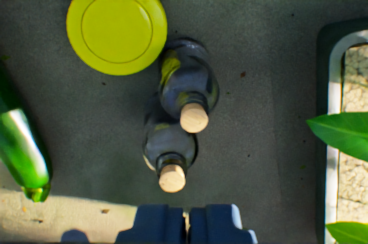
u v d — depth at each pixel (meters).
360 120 0.240
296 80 0.342
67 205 0.390
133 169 0.376
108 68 0.295
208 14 0.308
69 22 0.278
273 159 0.380
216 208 0.091
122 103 0.342
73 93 0.335
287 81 0.342
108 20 0.277
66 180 0.377
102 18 0.276
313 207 0.408
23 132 0.312
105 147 0.363
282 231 0.420
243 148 0.373
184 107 0.239
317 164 0.365
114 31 0.281
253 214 0.408
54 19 0.304
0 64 0.294
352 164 0.326
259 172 0.386
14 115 0.304
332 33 0.290
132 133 0.357
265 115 0.356
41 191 0.345
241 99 0.347
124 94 0.338
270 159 0.380
